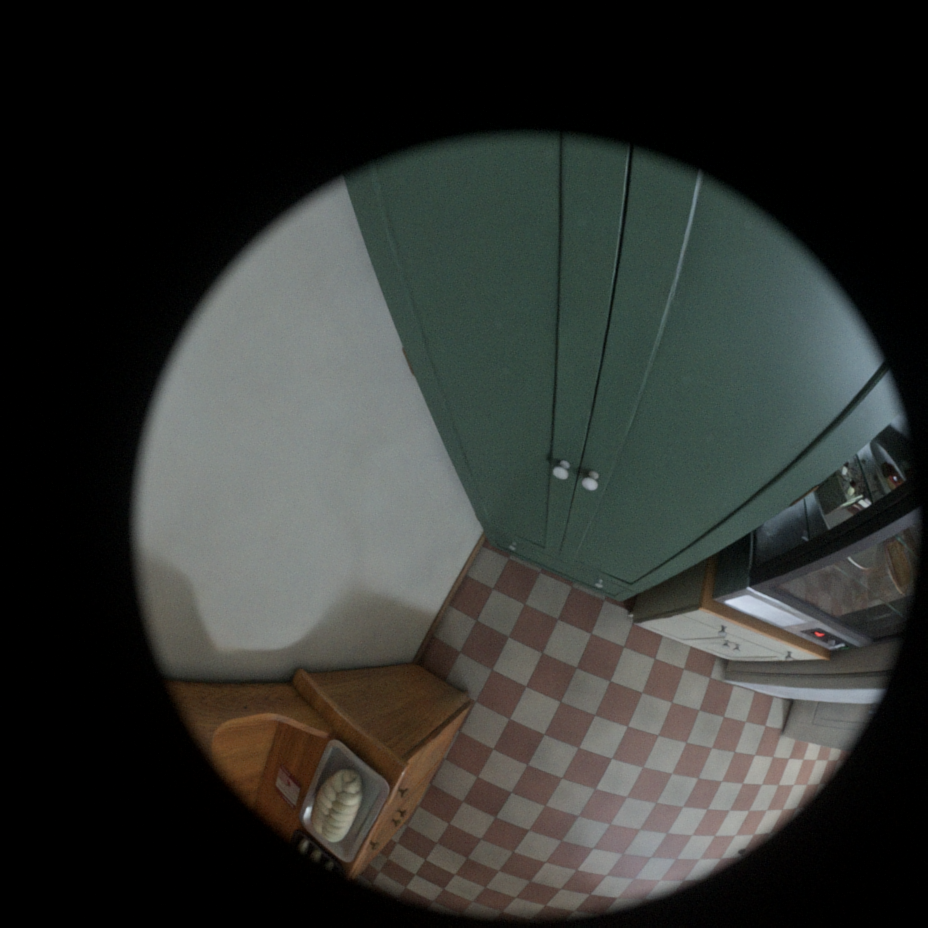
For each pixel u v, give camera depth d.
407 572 0.903
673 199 0.092
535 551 1.128
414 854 0.689
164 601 0.158
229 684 0.271
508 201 0.145
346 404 0.430
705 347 0.211
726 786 0.787
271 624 0.397
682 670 1.151
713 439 0.306
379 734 0.469
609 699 1.125
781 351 0.158
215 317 0.127
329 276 0.247
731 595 0.535
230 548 0.283
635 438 0.384
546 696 1.153
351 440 0.483
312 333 0.287
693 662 1.162
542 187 0.123
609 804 0.856
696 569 0.749
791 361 0.158
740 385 0.221
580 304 0.233
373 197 0.137
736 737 0.923
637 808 0.823
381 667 0.881
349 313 0.327
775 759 0.784
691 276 0.154
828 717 0.607
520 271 0.223
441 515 0.991
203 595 0.235
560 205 0.138
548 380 0.363
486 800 0.899
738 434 0.275
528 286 0.239
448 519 1.056
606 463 0.459
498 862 0.696
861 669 0.331
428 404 0.534
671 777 0.885
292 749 0.367
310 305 0.253
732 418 0.262
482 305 0.283
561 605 1.354
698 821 0.709
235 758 0.237
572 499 0.646
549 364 0.336
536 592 1.391
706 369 0.232
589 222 0.144
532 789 0.928
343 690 0.556
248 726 0.298
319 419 0.387
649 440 0.373
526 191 0.131
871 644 0.313
